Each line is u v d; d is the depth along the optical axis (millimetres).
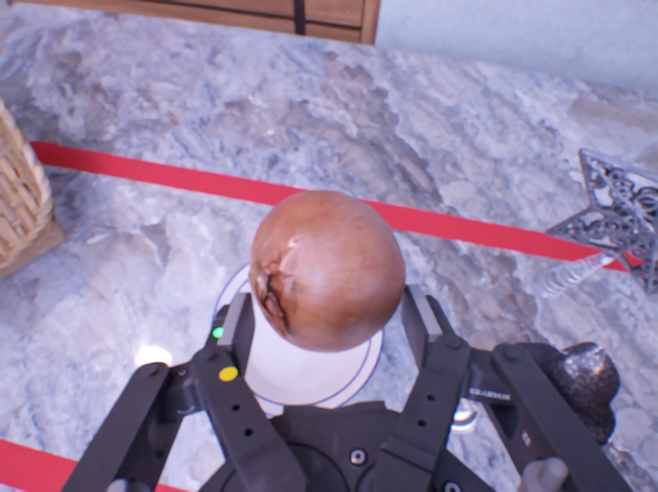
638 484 348
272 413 329
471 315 423
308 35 911
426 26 804
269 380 375
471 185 506
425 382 103
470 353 126
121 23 658
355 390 340
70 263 444
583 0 686
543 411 98
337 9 836
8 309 417
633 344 411
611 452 361
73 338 403
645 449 362
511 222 481
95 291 429
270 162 518
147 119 552
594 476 81
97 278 436
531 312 426
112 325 411
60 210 478
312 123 552
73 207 480
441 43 832
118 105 564
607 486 79
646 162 532
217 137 537
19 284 431
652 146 547
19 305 419
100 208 480
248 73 600
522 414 102
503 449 362
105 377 386
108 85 584
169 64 608
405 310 161
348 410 104
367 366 354
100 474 86
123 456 90
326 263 130
